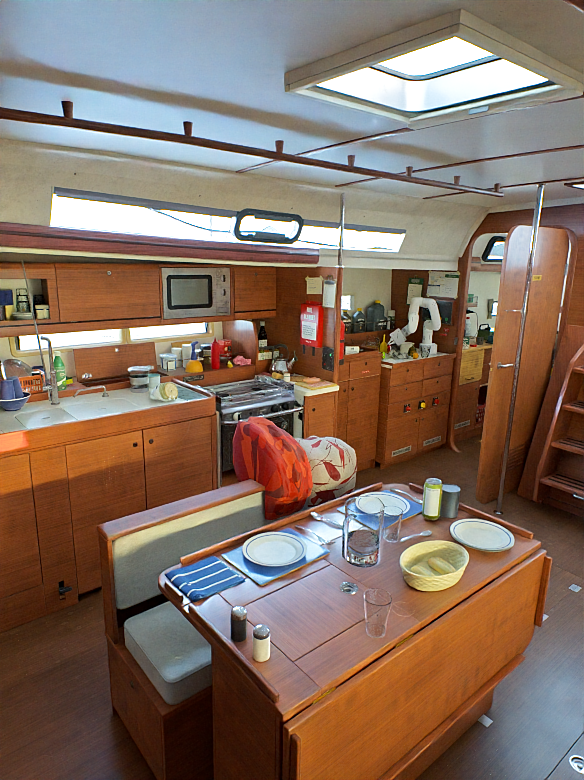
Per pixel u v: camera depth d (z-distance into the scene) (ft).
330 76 4.018
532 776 5.827
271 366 11.965
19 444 7.420
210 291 11.301
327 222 10.921
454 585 5.208
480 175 9.164
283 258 10.527
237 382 11.737
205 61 4.107
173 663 5.324
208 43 3.745
